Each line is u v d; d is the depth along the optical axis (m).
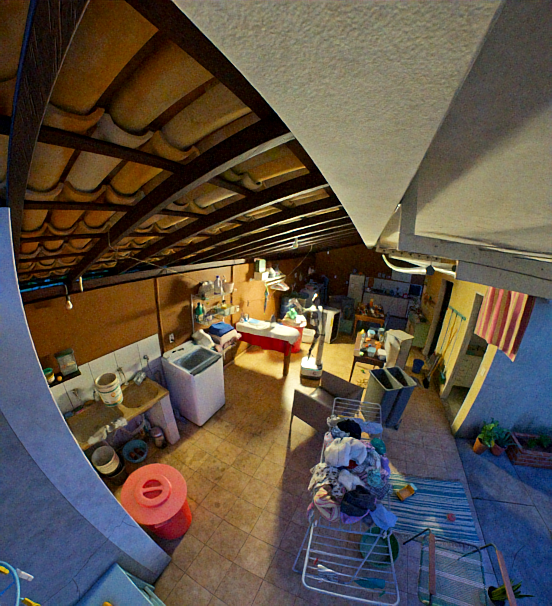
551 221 0.434
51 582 0.321
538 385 1.667
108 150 0.418
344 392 2.689
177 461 2.023
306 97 0.133
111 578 0.509
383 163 0.246
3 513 0.269
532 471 1.414
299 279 7.572
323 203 1.467
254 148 0.540
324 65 0.094
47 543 0.354
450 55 0.061
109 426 1.447
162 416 2.116
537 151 0.194
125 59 0.223
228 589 0.867
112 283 1.917
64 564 0.382
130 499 1.056
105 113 0.338
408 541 1.105
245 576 0.975
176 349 2.760
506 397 1.907
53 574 0.337
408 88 0.098
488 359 2.053
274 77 0.111
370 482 1.111
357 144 0.207
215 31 0.068
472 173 0.369
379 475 1.148
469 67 0.064
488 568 0.759
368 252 8.358
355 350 3.566
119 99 0.321
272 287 5.296
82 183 0.532
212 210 1.310
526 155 0.217
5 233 0.320
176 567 0.953
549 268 0.300
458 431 2.288
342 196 0.477
